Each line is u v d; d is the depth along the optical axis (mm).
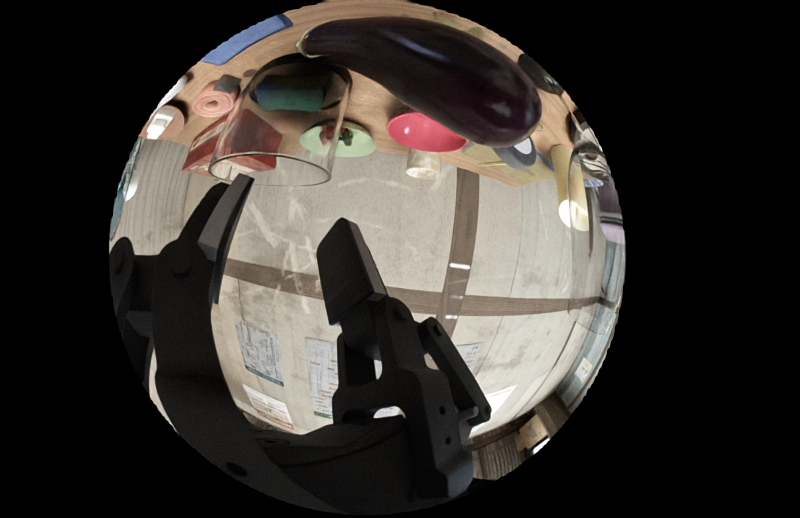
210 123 176
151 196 252
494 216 444
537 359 499
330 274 69
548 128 89
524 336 487
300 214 483
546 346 486
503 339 494
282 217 487
